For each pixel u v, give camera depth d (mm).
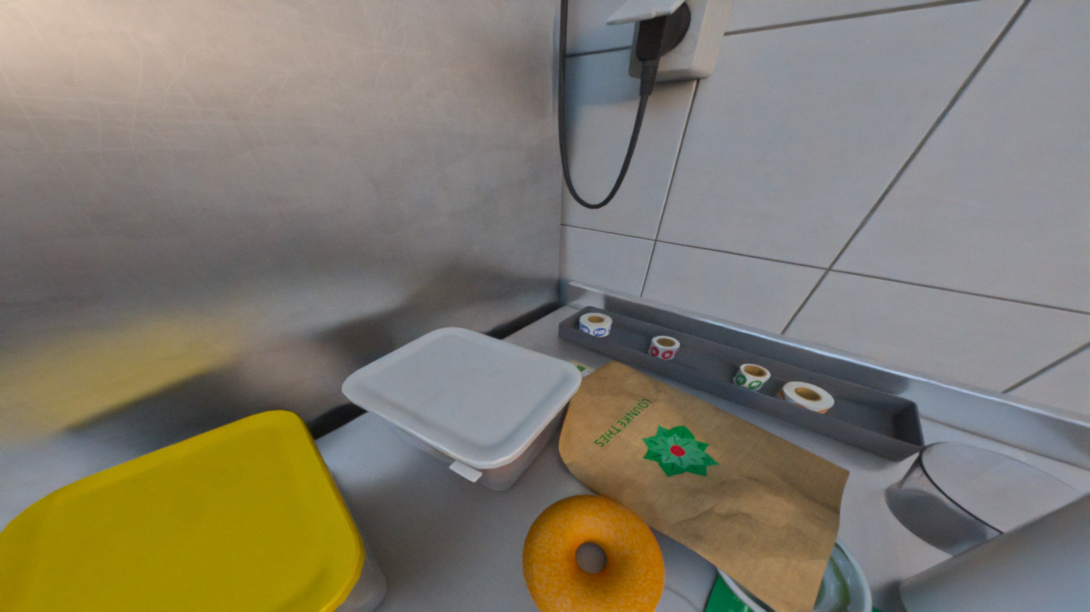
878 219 312
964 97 245
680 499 262
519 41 309
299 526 175
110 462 232
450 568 232
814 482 287
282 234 243
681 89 341
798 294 391
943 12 230
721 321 444
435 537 250
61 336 188
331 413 352
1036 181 248
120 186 179
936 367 354
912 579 211
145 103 172
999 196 262
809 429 342
